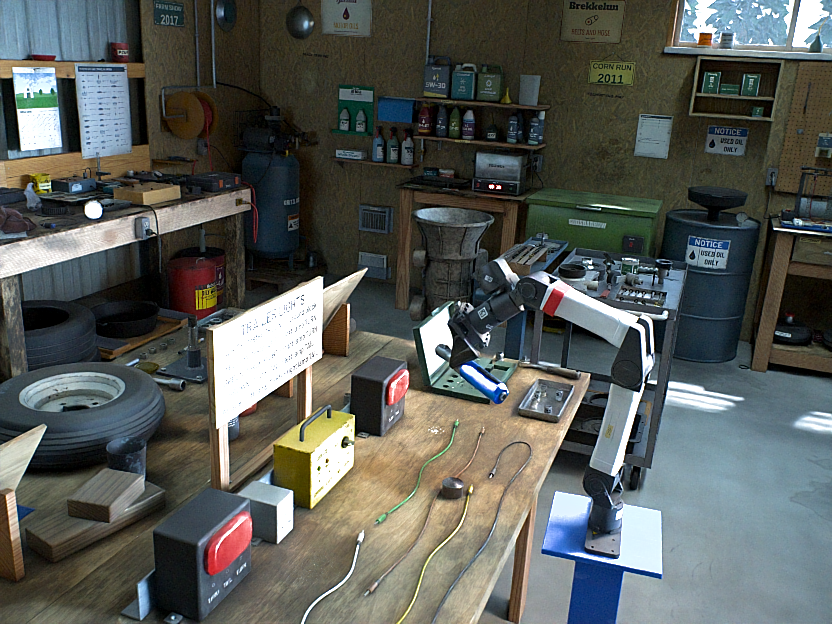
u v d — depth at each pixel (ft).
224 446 5.021
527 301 5.168
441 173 18.617
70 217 12.354
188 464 5.686
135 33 16.468
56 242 11.535
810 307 16.941
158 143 17.009
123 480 4.971
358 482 5.574
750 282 17.245
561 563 9.420
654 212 15.682
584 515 5.571
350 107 19.531
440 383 7.201
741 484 11.476
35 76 13.726
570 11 17.062
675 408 13.931
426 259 12.524
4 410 5.509
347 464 5.665
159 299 17.337
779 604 8.919
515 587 8.244
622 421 5.073
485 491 5.551
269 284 19.885
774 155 16.387
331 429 5.411
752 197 16.761
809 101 15.826
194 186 14.842
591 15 16.930
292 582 4.491
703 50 16.245
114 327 14.522
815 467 12.106
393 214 19.924
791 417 13.836
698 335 16.030
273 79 20.114
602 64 17.108
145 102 16.484
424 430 6.406
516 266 11.069
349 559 4.722
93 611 4.179
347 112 19.458
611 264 12.693
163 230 13.748
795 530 10.392
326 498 5.352
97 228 12.260
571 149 17.864
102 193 14.405
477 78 17.816
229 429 6.006
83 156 15.054
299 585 4.469
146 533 4.863
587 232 16.290
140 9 15.912
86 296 16.259
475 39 17.974
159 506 5.106
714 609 8.771
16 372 11.393
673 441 12.685
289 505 4.888
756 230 15.589
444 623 4.234
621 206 16.153
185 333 8.251
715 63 16.247
